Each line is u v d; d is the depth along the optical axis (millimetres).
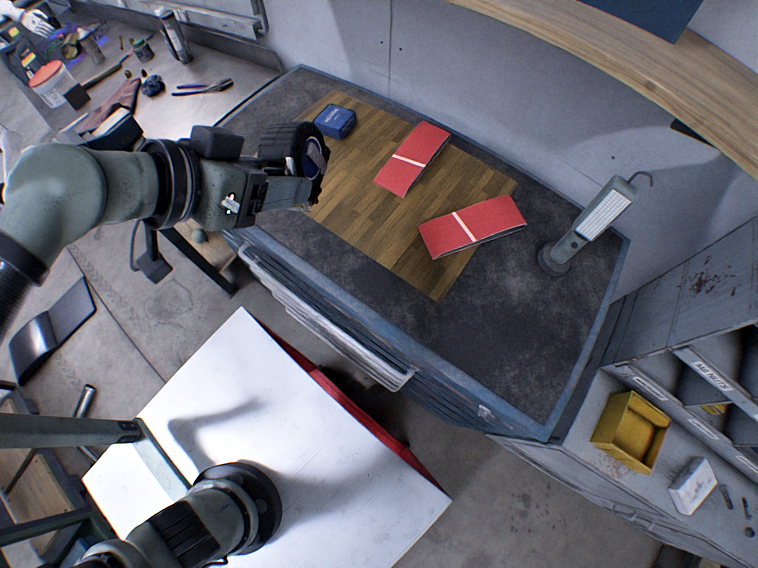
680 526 633
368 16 716
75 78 1164
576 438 698
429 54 720
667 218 627
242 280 1714
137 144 908
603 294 630
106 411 1417
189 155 218
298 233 679
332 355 1571
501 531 1245
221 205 233
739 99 263
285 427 574
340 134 759
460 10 576
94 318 1615
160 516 299
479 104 758
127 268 1740
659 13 275
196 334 1598
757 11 253
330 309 789
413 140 741
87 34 1056
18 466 1142
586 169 699
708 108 245
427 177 734
